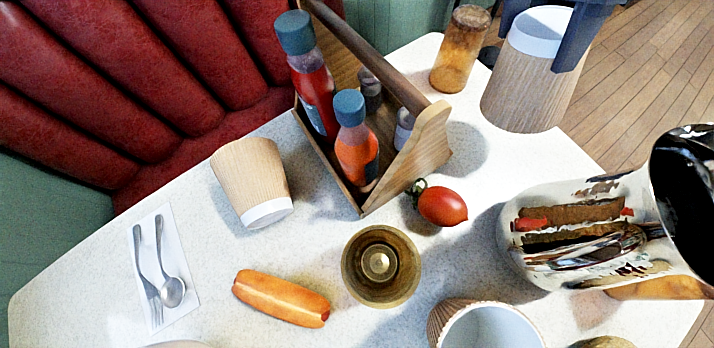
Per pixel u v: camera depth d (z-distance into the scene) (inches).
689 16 56.25
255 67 29.38
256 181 11.09
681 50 50.87
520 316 6.98
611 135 43.62
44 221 20.55
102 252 13.81
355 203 12.11
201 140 30.70
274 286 11.04
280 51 28.08
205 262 12.98
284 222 13.46
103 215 28.57
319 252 12.62
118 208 28.28
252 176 11.05
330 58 12.86
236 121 31.27
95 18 16.11
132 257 13.41
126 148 26.11
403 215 12.94
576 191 7.47
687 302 9.25
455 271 11.57
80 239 23.74
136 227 14.00
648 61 50.16
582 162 13.00
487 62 36.33
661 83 47.26
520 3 8.08
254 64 29.13
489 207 12.62
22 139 17.96
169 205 14.55
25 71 15.01
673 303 9.41
